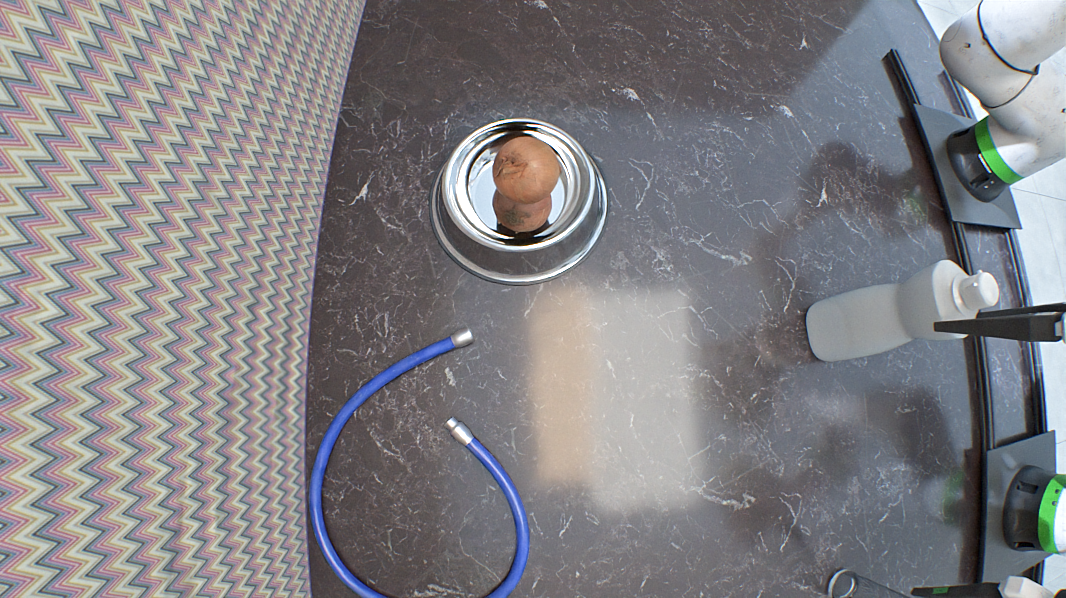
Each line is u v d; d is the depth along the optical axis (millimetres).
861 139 602
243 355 392
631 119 604
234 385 373
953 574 441
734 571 467
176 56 268
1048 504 361
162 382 276
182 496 281
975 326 265
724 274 552
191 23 276
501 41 641
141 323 257
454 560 477
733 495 489
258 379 416
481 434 512
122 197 235
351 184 586
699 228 566
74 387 193
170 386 285
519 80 621
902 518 469
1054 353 1393
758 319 538
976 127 509
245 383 392
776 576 462
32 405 160
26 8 129
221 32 318
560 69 626
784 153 593
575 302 545
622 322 539
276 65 424
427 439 511
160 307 278
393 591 468
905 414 503
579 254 554
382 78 628
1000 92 394
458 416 516
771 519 480
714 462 499
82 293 203
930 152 575
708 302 544
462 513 491
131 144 237
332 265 560
